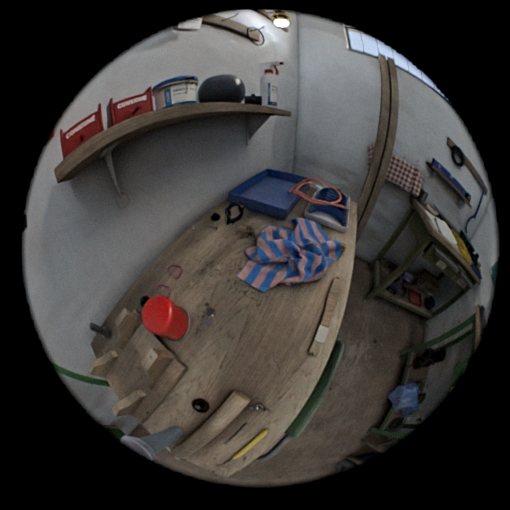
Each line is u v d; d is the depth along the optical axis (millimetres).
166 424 83
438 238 365
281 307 272
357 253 1308
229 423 108
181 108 133
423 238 479
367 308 976
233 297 286
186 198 394
